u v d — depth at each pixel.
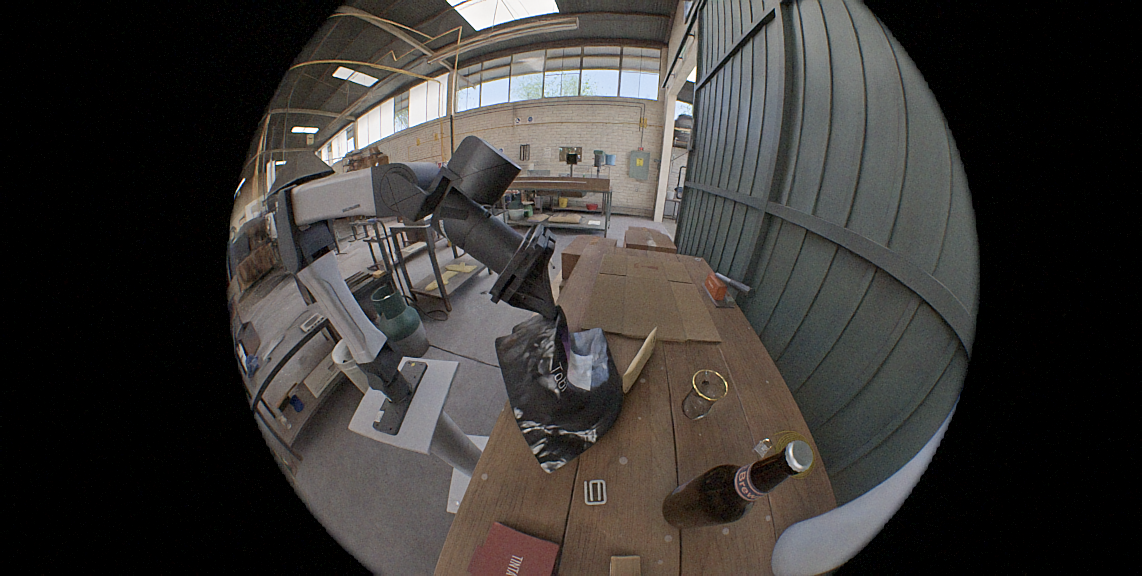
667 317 0.567
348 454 0.426
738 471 0.111
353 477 0.342
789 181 0.629
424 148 5.345
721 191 1.218
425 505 0.436
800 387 0.487
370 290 0.998
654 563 0.118
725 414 0.316
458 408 0.934
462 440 0.454
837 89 0.292
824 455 0.295
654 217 5.254
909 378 0.138
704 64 1.394
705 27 1.178
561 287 1.343
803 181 0.559
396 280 2.005
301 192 0.099
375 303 0.895
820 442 0.331
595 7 2.599
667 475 0.230
